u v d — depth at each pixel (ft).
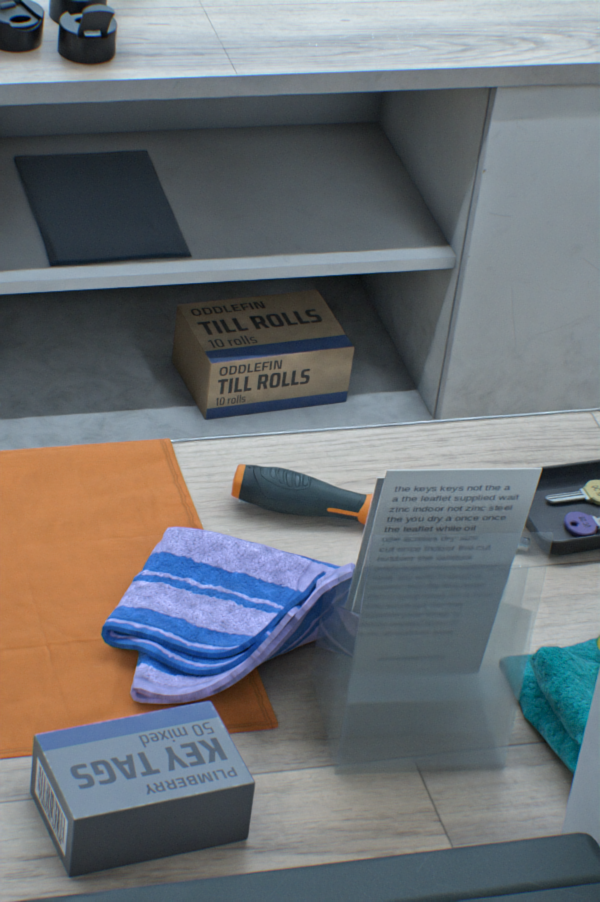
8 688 5.845
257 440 6.701
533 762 5.842
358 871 4.406
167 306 12.056
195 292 12.175
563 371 11.527
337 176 11.548
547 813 5.716
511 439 6.827
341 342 11.439
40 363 11.581
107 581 6.178
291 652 6.052
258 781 5.697
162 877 5.437
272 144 11.711
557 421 6.915
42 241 10.860
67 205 11.086
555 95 10.644
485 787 5.760
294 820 5.613
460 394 11.448
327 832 5.595
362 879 4.392
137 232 10.976
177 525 6.377
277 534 6.399
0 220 10.955
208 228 11.084
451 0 10.854
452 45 10.532
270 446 6.687
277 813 5.625
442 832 5.633
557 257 11.142
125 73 10.051
